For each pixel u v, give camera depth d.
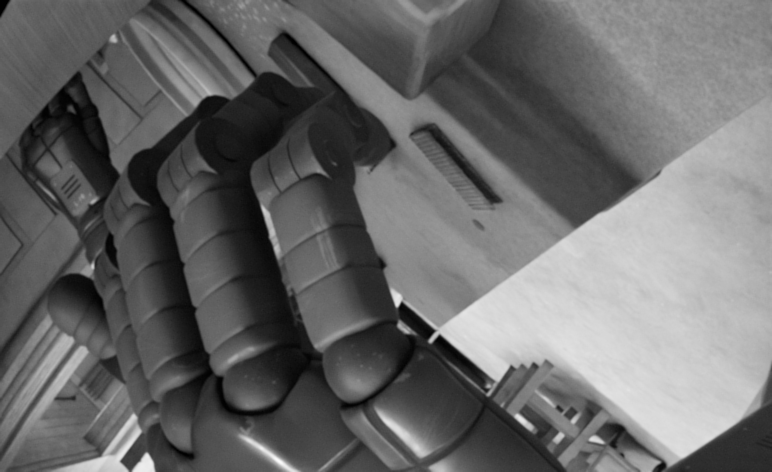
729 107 0.153
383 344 0.099
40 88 0.107
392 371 0.099
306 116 0.117
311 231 0.101
